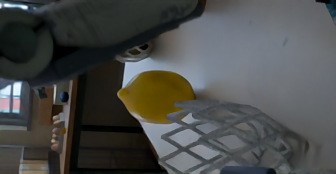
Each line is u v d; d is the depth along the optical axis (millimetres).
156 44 652
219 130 272
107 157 3220
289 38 312
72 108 2252
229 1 414
